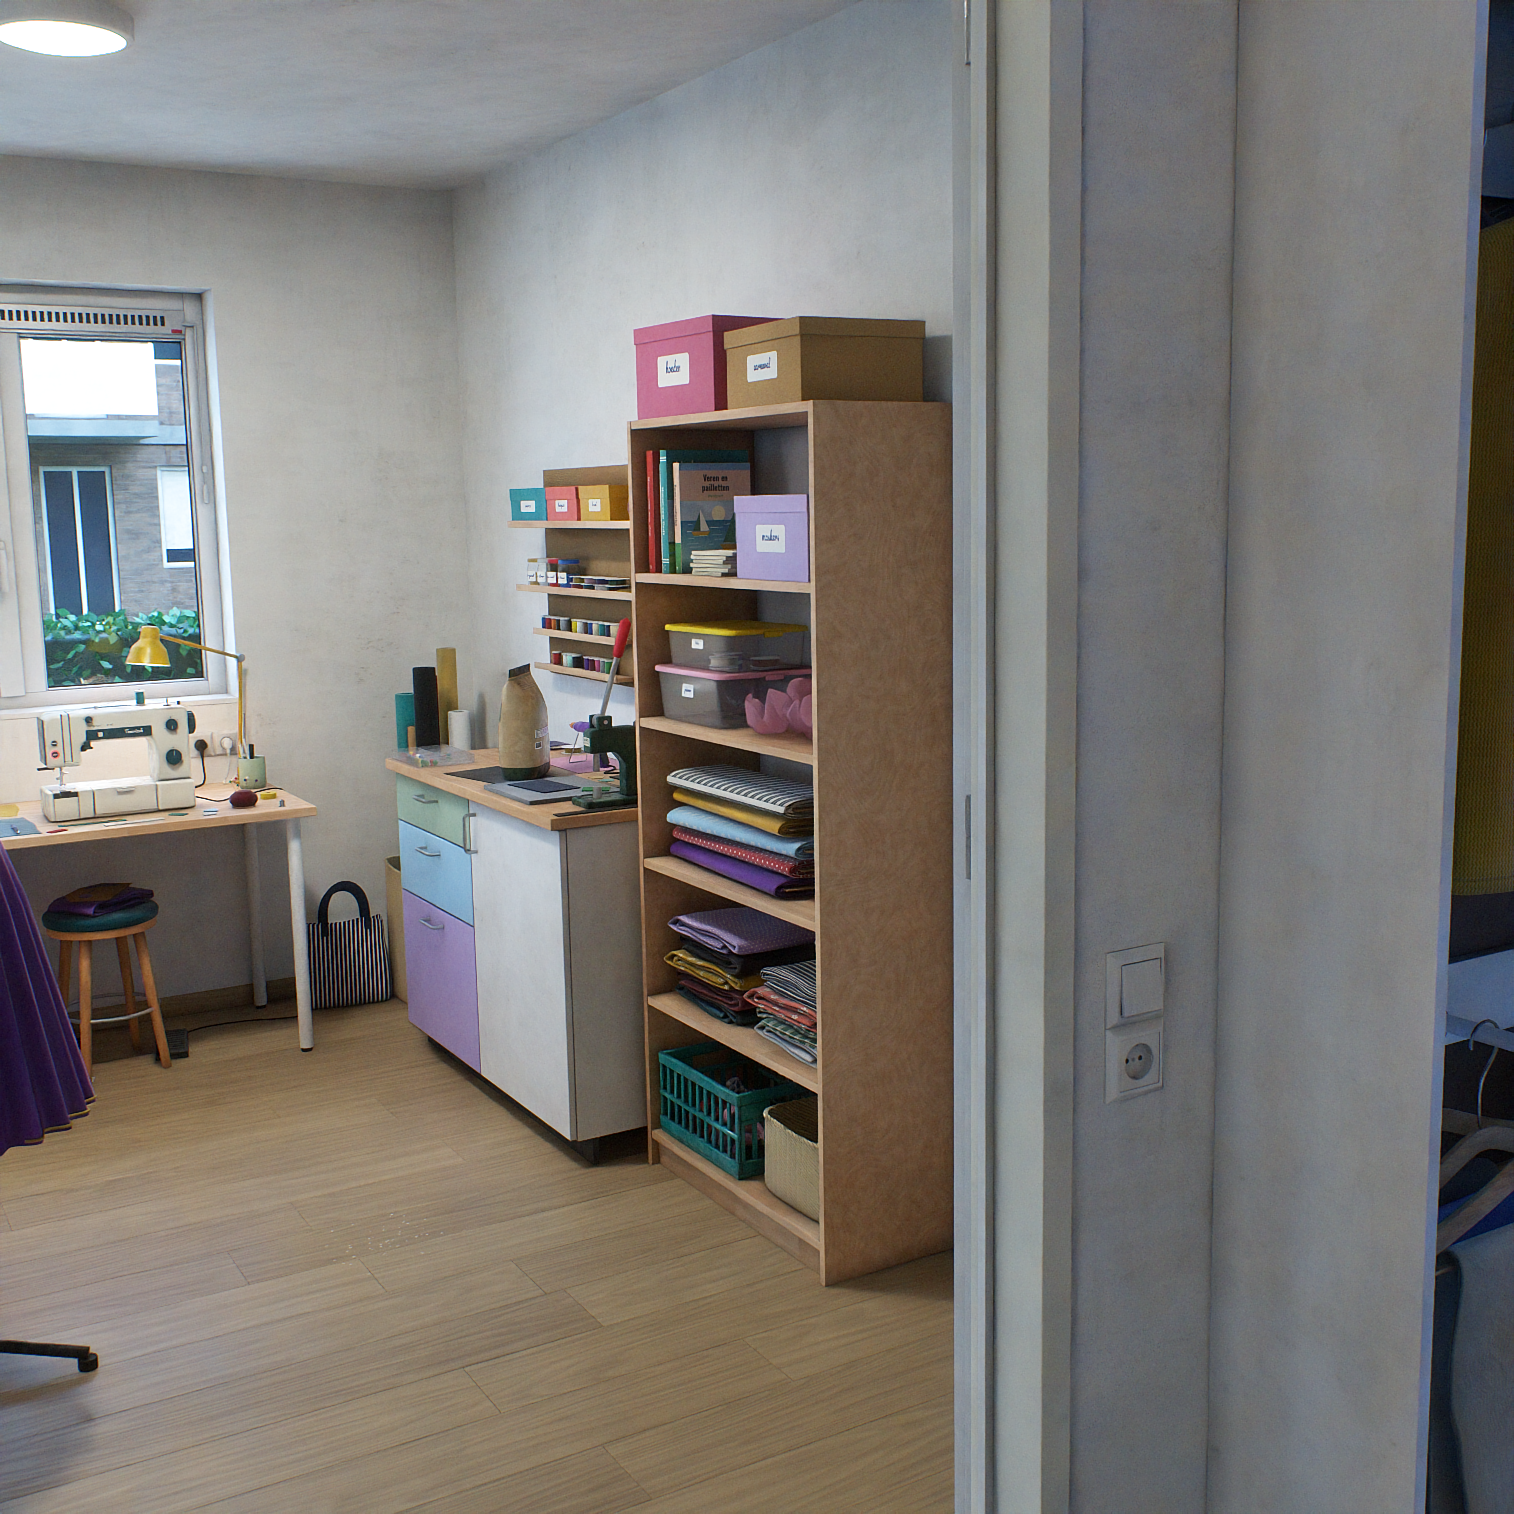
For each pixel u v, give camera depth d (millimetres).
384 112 4476
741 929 3892
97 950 5303
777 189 3903
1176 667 1745
